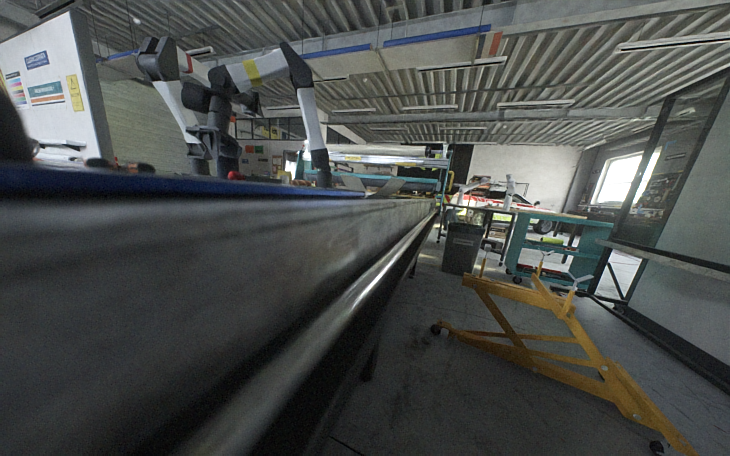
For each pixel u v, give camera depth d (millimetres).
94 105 2442
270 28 3937
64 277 61
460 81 5051
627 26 3058
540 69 4312
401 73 4970
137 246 75
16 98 3203
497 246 3161
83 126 2593
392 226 459
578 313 1878
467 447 773
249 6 3482
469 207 3460
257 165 8812
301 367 126
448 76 4895
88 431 72
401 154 2131
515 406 949
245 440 90
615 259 4353
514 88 4946
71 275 62
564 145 8989
